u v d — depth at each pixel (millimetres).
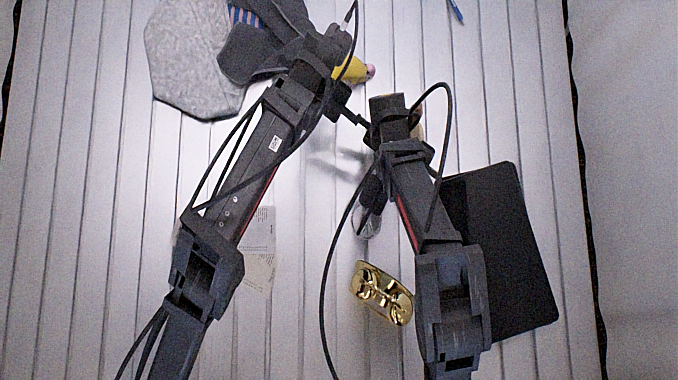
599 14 1269
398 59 1382
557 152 1324
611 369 1192
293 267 1268
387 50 1388
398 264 1279
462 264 848
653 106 1072
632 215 1130
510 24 1401
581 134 1327
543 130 1337
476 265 835
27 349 1232
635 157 1119
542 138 1332
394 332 1233
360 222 1290
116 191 1325
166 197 1308
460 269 851
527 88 1362
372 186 1195
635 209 1120
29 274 1270
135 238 1286
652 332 1072
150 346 1006
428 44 1391
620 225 1170
